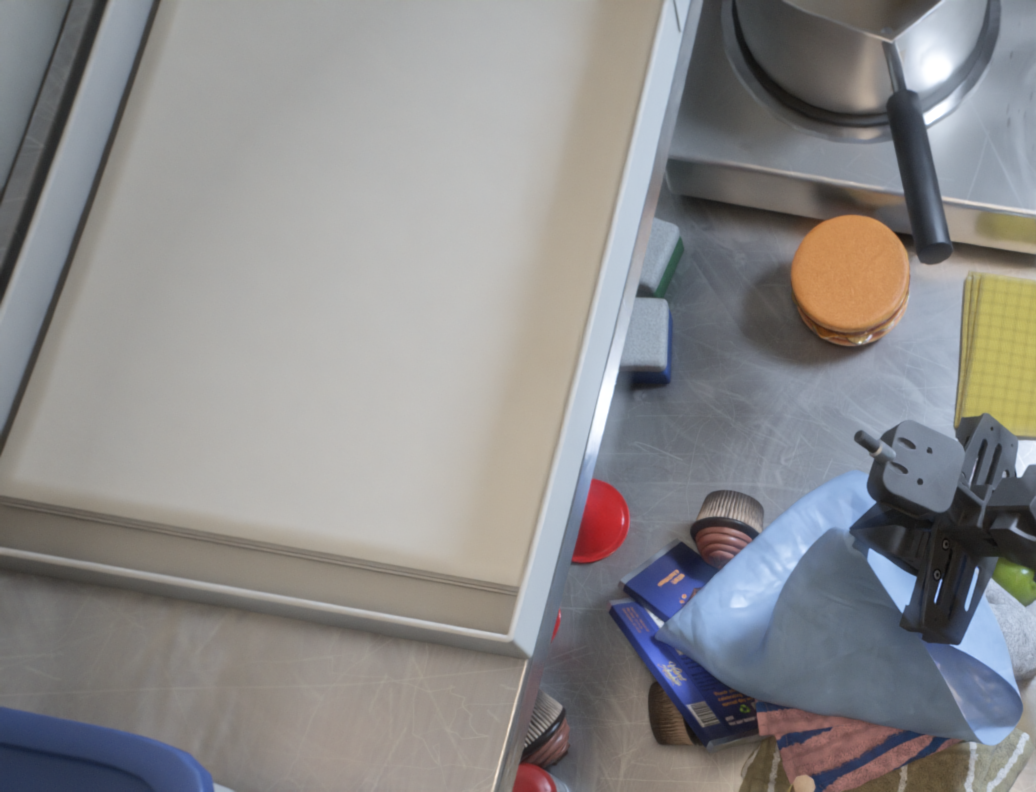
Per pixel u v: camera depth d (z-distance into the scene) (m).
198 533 0.583
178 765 0.447
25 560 0.557
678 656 1.051
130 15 0.631
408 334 0.601
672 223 1.217
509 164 0.623
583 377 0.580
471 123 0.629
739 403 1.172
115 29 0.622
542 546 0.562
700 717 1.009
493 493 0.582
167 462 0.585
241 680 0.575
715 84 1.167
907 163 0.978
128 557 0.586
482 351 0.599
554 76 0.635
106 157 0.628
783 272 1.205
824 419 1.168
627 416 1.169
